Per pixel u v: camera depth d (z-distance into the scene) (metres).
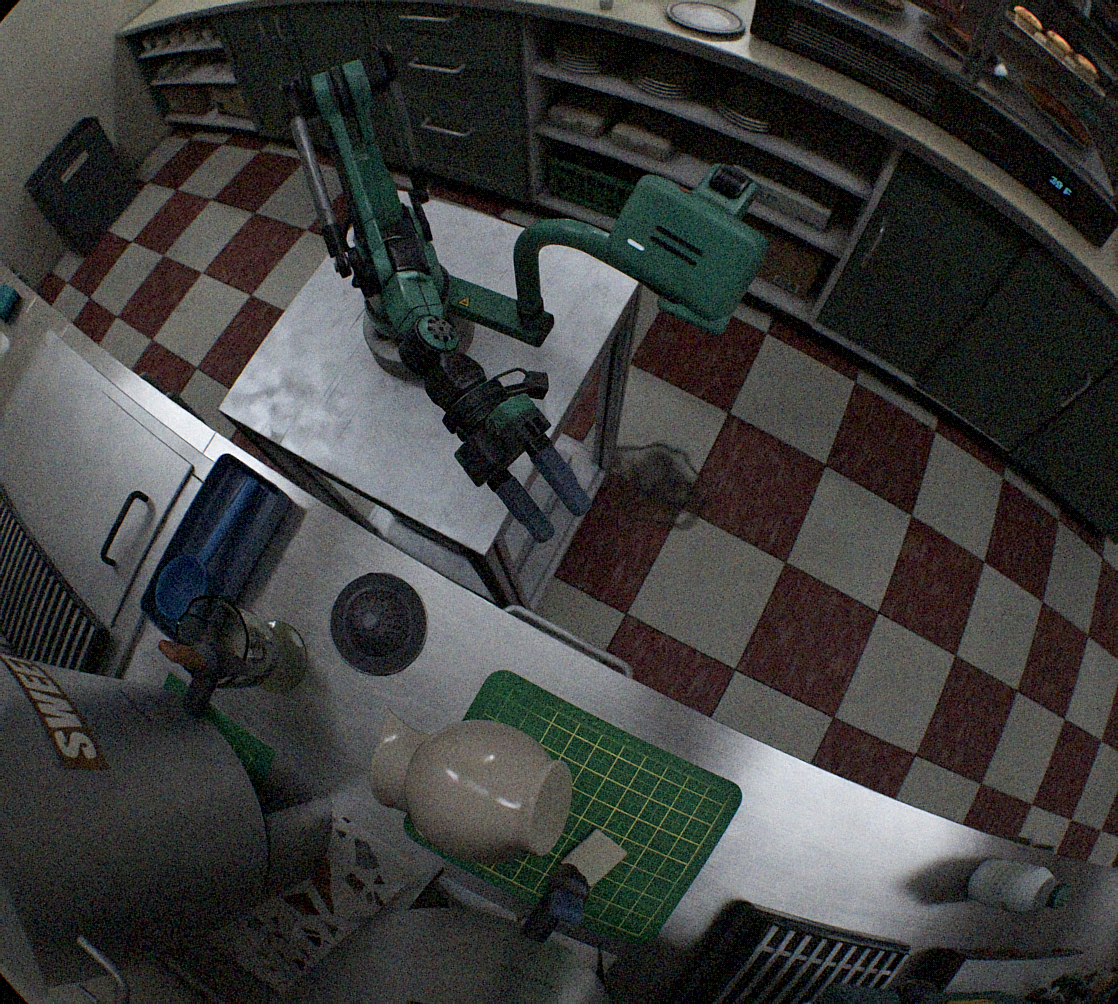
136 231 2.050
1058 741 1.410
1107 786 1.320
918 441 1.722
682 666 1.540
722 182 0.378
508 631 0.671
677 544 1.634
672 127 1.489
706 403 1.753
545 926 0.392
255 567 0.690
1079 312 0.994
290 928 0.550
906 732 1.465
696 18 1.023
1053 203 0.882
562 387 0.822
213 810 0.366
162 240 2.014
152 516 0.688
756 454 1.707
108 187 1.917
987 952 0.459
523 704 0.645
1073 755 1.386
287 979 0.522
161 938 0.245
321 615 0.675
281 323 0.861
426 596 0.682
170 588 0.659
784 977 0.490
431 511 0.773
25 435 0.739
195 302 1.897
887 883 0.566
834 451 1.711
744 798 0.612
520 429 0.501
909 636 1.547
